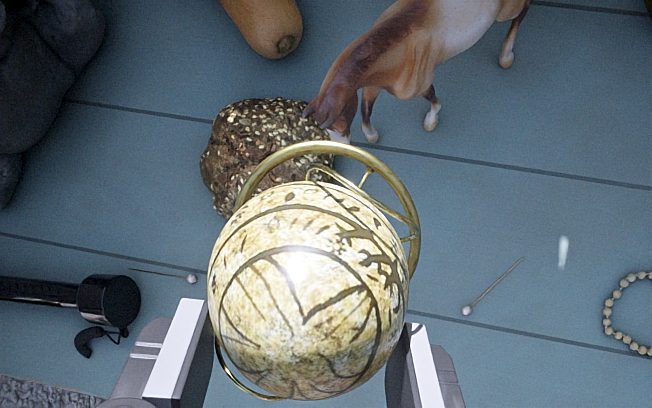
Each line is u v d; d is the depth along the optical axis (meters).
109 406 0.093
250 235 0.107
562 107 0.407
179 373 0.105
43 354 0.476
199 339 0.115
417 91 0.333
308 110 0.283
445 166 0.421
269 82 0.437
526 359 0.418
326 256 0.103
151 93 0.452
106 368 0.468
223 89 0.443
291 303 0.099
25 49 0.394
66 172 0.466
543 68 0.407
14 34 0.389
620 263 0.406
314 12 0.430
